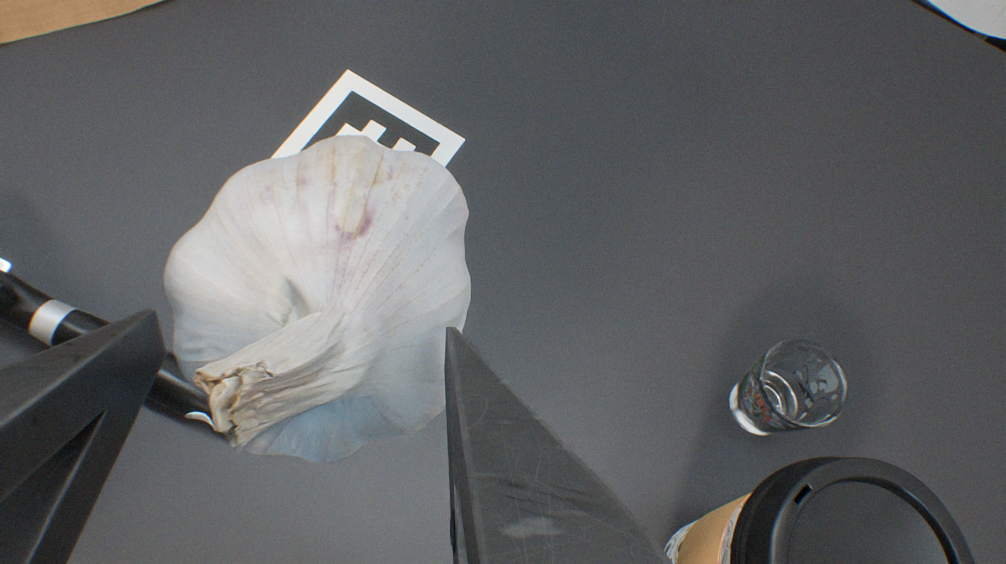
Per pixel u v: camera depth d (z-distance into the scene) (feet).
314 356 0.359
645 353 1.531
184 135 1.585
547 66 1.755
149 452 1.355
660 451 1.463
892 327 1.617
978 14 1.912
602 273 1.583
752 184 1.705
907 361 1.592
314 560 1.323
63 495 0.353
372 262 0.412
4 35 1.603
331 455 0.453
